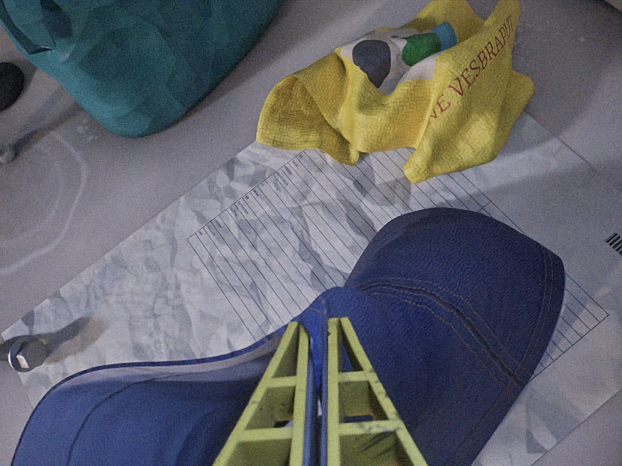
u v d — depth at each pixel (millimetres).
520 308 292
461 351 232
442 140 339
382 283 197
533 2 408
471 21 396
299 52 437
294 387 89
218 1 391
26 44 320
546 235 340
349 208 375
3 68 492
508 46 359
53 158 450
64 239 417
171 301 378
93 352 376
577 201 344
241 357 132
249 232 385
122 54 364
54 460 170
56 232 421
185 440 218
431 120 337
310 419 82
